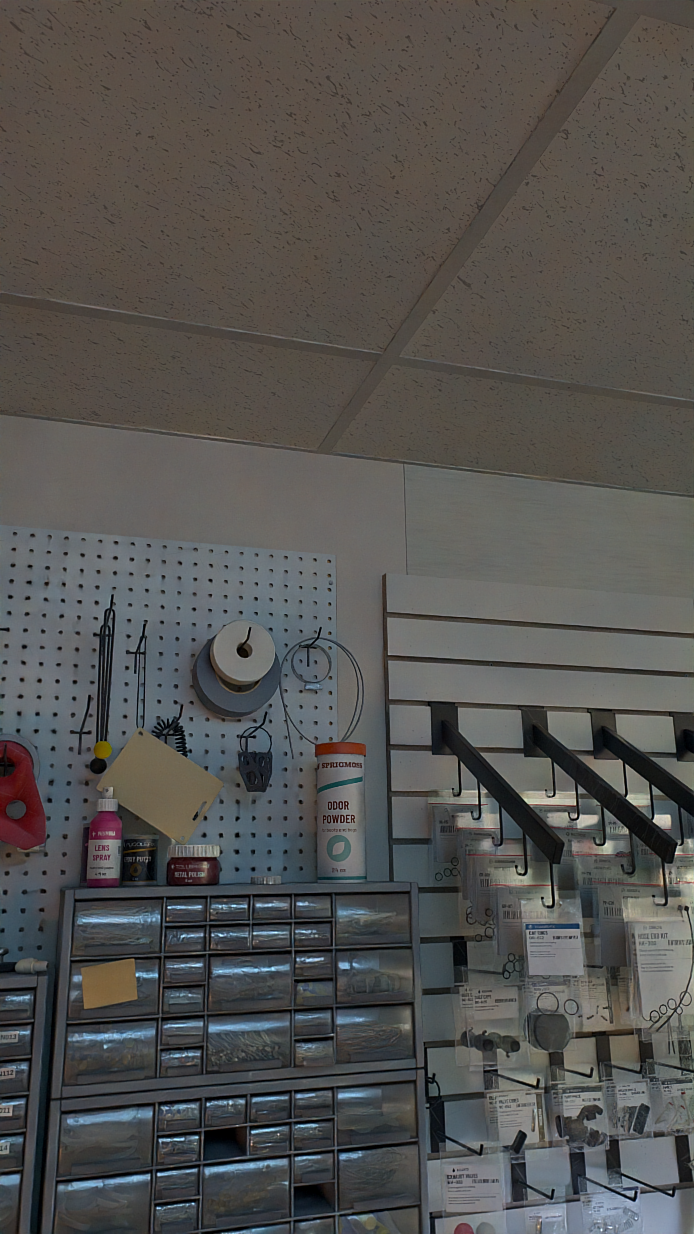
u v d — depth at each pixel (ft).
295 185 3.408
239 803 4.877
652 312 4.220
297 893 4.798
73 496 5.071
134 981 4.041
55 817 4.595
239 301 4.090
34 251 3.756
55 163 3.297
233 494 5.351
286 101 3.042
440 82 2.979
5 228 3.623
